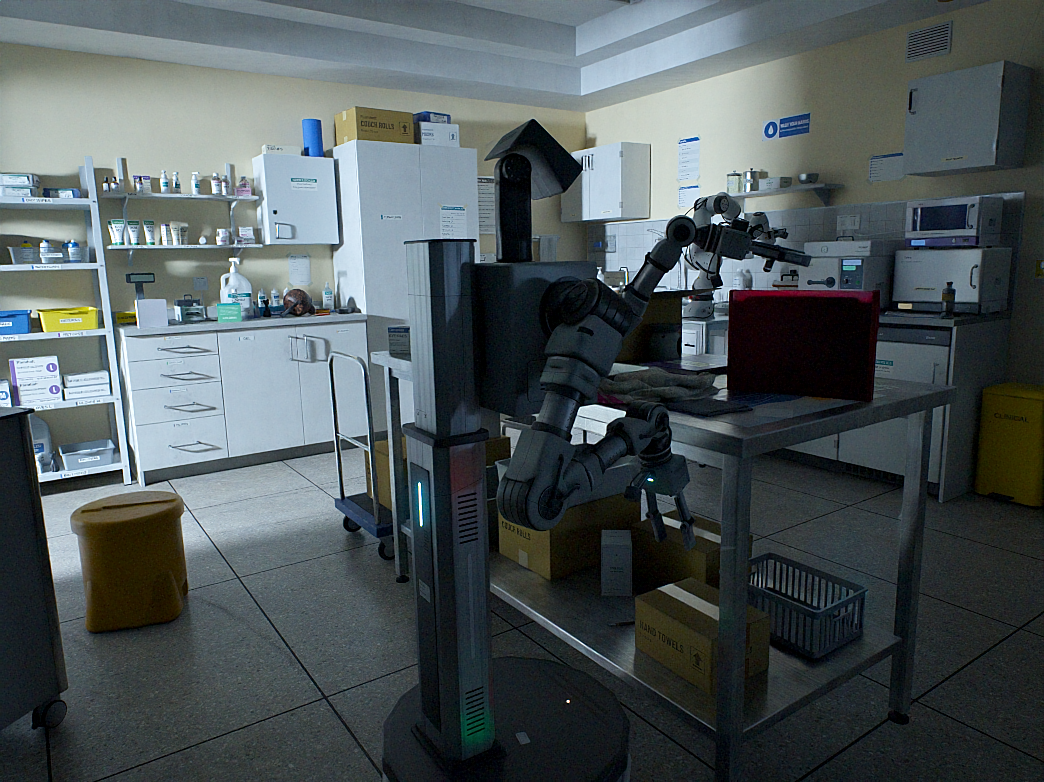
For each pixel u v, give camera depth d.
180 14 3.994
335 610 2.607
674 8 4.443
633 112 5.792
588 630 1.953
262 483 4.141
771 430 1.370
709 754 1.811
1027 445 3.440
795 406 1.574
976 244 3.542
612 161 5.603
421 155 4.852
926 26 3.923
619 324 1.210
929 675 2.125
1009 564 2.857
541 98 5.663
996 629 2.373
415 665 2.240
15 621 1.852
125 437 4.125
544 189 1.393
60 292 4.266
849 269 3.865
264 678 2.189
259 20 4.226
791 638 1.881
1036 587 2.659
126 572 2.463
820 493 3.749
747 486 1.401
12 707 1.850
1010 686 2.063
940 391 1.718
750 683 1.695
